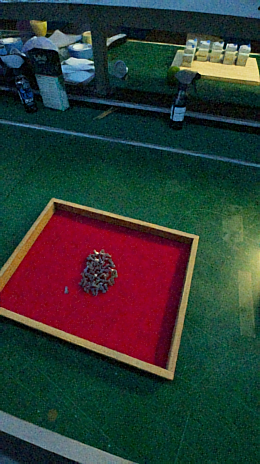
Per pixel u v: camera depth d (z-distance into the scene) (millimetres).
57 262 445
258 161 650
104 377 339
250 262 457
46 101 797
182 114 693
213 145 693
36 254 455
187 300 410
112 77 985
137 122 765
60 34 1211
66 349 361
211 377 341
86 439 297
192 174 612
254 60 1088
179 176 606
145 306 397
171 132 732
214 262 456
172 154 663
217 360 354
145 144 680
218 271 445
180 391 330
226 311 399
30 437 296
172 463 284
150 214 528
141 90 911
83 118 777
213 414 315
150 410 317
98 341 363
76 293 409
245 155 665
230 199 559
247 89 932
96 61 767
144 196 561
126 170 618
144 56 1146
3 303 396
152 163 637
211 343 369
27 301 399
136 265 443
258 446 293
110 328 375
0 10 712
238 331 380
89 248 465
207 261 457
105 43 738
